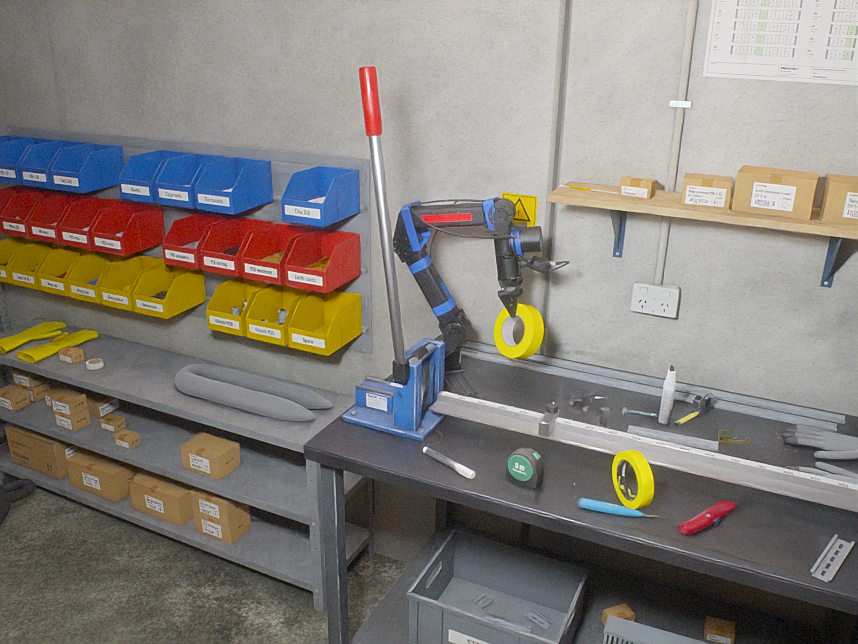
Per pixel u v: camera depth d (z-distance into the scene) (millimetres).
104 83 2524
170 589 2482
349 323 2280
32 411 2863
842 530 1385
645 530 1382
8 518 2811
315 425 2300
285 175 2312
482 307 2176
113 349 2802
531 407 1829
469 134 2021
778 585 1269
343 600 1829
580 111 1874
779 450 1654
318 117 2206
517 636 1787
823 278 1749
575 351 2094
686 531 1364
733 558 1309
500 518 2396
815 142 1669
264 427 2282
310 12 2106
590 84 1842
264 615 2383
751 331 1867
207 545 2551
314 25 2114
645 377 1982
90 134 2616
